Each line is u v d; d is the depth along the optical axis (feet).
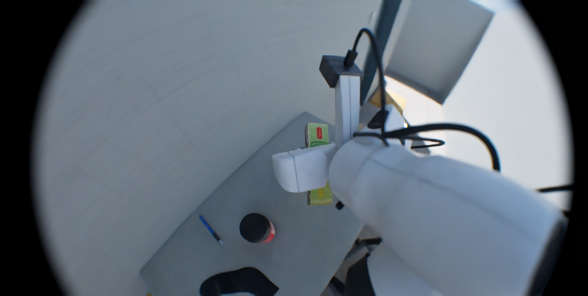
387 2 3.108
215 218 1.341
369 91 6.533
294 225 1.352
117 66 0.352
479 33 4.439
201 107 0.901
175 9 0.405
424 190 0.210
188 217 1.326
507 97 2.444
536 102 1.350
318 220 1.384
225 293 0.917
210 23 0.592
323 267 1.146
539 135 1.250
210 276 1.034
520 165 1.667
